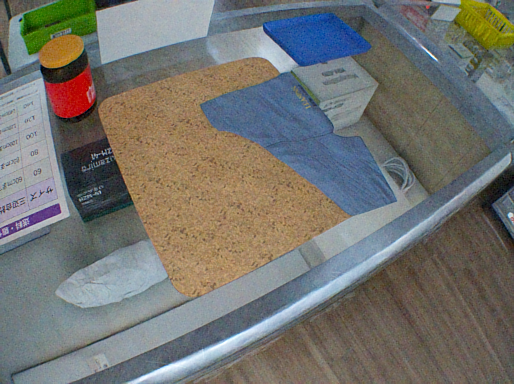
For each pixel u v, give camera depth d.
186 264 0.399
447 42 2.772
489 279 1.539
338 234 0.788
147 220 0.417
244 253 0.418
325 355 1.242
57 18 1.686
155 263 0.642
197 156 0.476
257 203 0.456
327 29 0.706
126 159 0.454
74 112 0.446
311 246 0.795
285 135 0.512
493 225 1.728
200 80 0.553
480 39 0.905
